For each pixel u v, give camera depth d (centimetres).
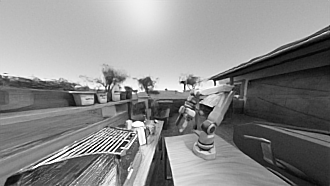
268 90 267.2
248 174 33.6
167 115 259.7
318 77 228.8
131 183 25.1
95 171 26.4
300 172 49.8
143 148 49.8
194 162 36.1
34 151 35.5
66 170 24.7
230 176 31.3
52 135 53.6
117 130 37.0
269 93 265.7
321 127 229.6
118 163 18.9
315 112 230.4
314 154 47.6
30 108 33.7
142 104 214.2
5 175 33.9
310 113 233.2
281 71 262.2
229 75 266.6
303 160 49.8
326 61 231.2
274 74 269.6
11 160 33.7
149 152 45.6
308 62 241.7
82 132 44.6
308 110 234.0
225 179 30.1
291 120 247.0
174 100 462.2
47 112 27.3
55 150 38.6
